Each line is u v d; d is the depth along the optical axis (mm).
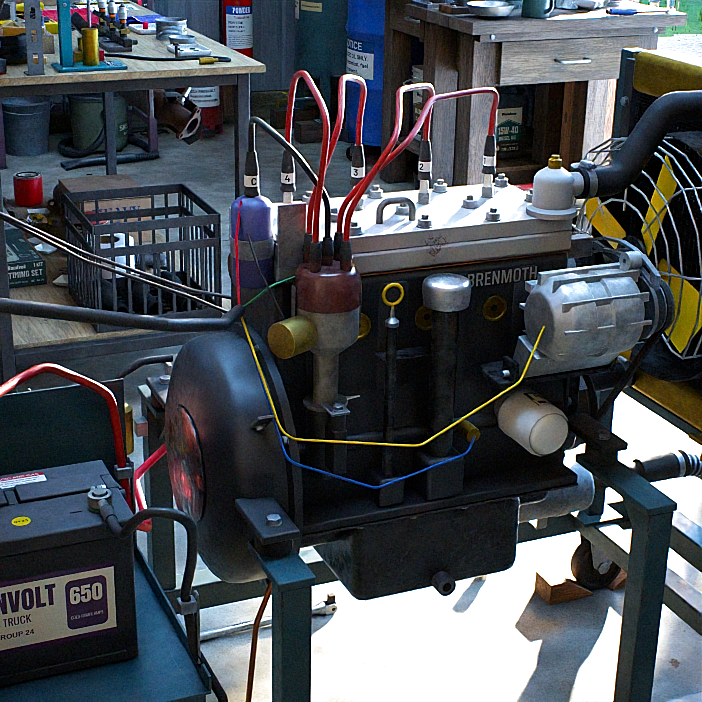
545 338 1810
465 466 1967
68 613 1641
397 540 1907
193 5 6586
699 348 2181
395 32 5507
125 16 3359
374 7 5723
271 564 1676
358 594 1920
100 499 1632
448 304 1796
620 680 1962
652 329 1852
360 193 1684
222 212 5265
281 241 1740
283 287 1772
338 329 1727
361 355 1852
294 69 6694
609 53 4447
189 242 3401
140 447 3285
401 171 5737
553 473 1994
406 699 2361
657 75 2161
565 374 1906
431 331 1842
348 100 5995
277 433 1732
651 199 2066
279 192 5565
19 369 3733
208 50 3340
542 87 5189
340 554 1944
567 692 2389
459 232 1848
